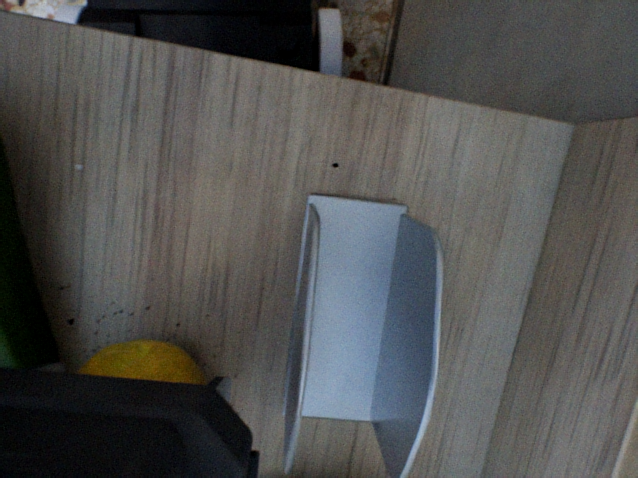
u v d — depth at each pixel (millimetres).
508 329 261
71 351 248
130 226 237
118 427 119
